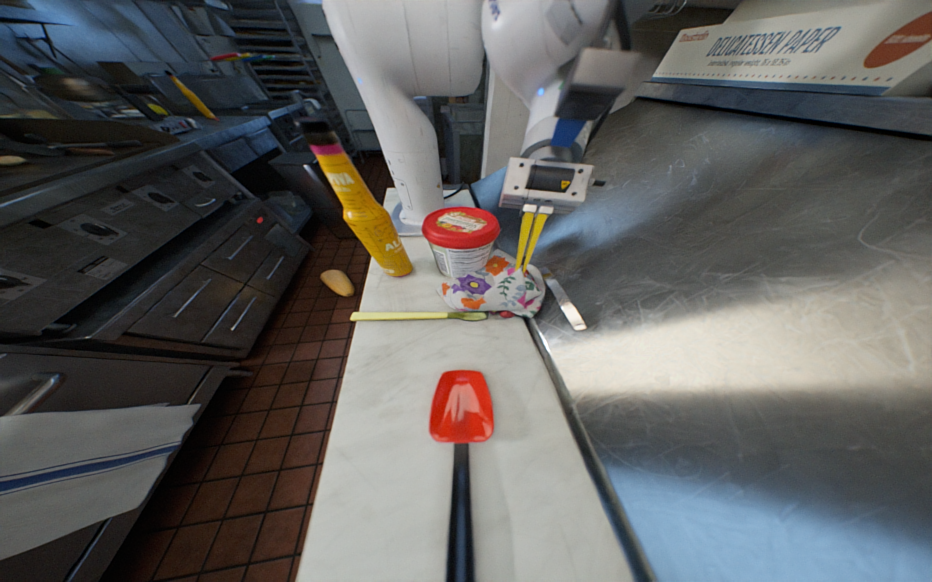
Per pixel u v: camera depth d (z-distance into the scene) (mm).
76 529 463
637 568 143
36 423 435
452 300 273
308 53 2361
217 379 825
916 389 124
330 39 2287
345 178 178
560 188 214
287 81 2357
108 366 574
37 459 431
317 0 2051
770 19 249
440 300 300
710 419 153
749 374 157
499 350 249
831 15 213
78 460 471
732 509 130
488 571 139
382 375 226
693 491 140
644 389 179
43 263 529
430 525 153
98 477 498
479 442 187
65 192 554
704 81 315
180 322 747
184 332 754
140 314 653
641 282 227
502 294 238
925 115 180
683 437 155
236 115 1379
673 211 255
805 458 128
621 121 406
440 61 209
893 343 136
